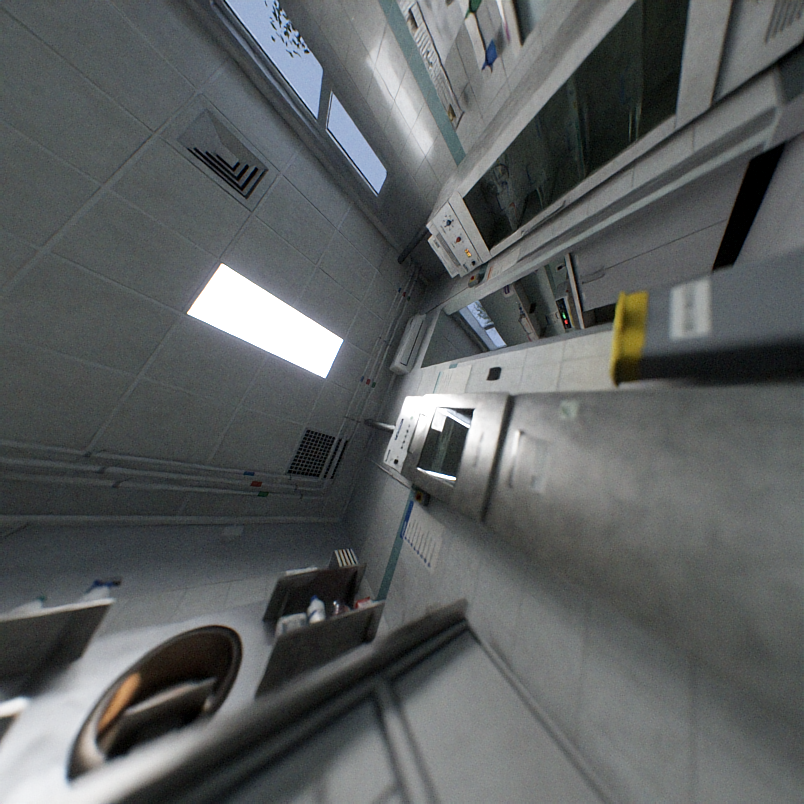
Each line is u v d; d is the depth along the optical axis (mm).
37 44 1041
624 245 1387
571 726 568
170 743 295
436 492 951
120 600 871
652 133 961
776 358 452
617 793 483
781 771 374
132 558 1061
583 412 633
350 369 2268
